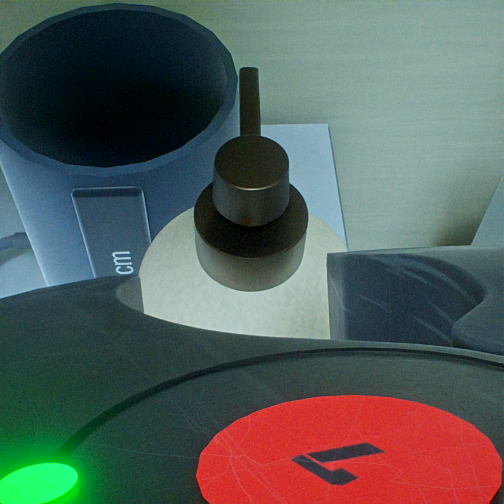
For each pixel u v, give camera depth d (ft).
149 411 0.176
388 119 1.486
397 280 0.341
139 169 0.808
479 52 1.354
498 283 0.255
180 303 0.695
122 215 0.837
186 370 0.199
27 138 1.001
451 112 1.479
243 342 0.217
